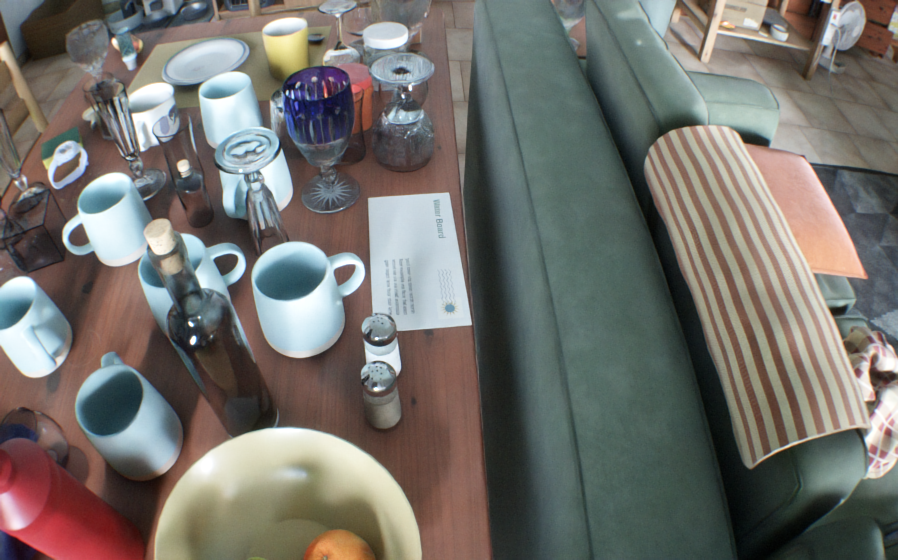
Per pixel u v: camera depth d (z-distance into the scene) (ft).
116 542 1.432
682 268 2.132
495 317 3.242
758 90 4.470
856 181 6.878
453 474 1.853
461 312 2.244
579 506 1.709
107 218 2.147
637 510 1.629
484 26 3.619
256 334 2.161
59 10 9.263
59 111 3.170
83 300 2.228
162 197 2.625
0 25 7.593
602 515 1.646
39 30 8.215
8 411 1.868
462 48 8.289
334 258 2.045
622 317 2.065
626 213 2.403
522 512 2.404
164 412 1.744
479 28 3.750
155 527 1.669
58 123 3.080
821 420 1.489
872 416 2.667
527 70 3.083
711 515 1.617
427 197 2.629
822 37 7.854
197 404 1.966
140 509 1.702
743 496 1.833
